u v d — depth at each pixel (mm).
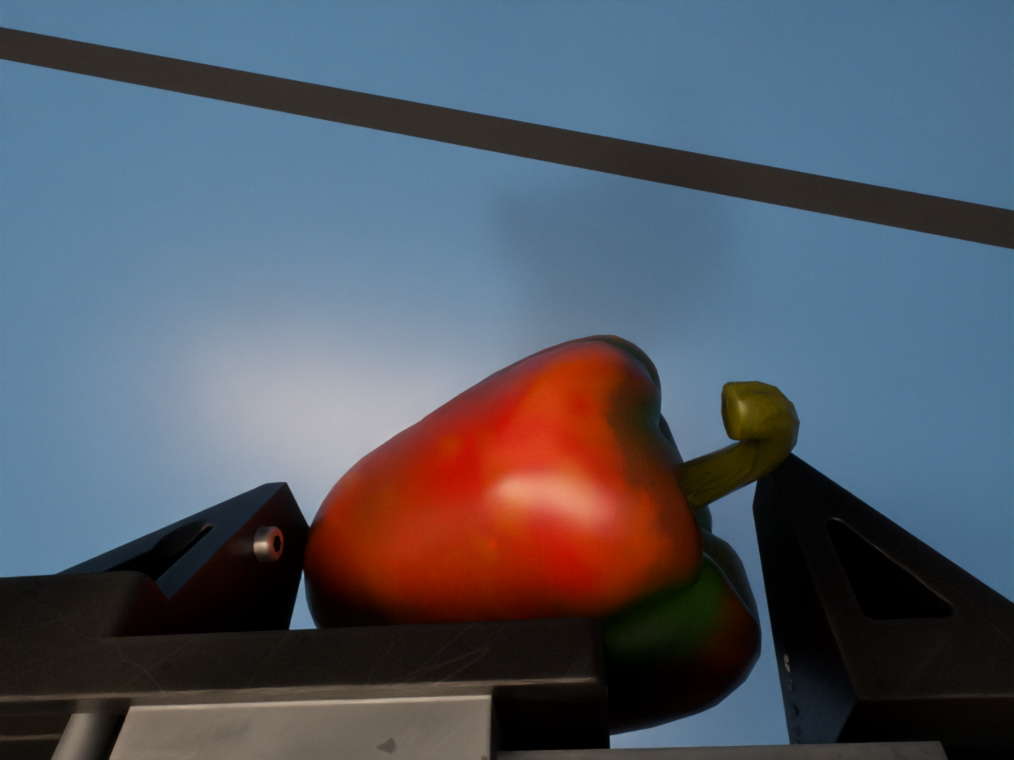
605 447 108
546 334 455
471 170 472
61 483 482
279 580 126
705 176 454
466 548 112
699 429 438
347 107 487
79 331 492
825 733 102
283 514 129
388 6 492
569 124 468
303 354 472
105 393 485
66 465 482
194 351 481
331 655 75
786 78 455
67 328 493
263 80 496
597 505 105
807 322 437
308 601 134
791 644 115
